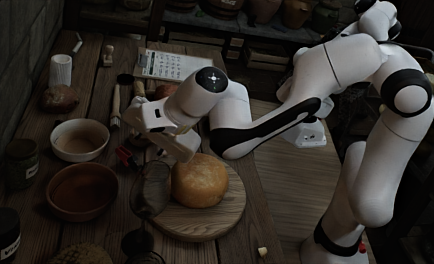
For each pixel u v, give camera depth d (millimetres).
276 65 3578
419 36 4356
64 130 1014
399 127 858
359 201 881
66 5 1543
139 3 1710
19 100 1028
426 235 1888
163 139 901
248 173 1135
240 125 792
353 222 987
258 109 1705
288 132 1563
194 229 887
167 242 864
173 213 907
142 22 1669
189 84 777
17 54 919
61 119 1068
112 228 853
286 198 1287
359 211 877
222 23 3231
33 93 1149
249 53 3469
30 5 966
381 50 844
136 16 1689
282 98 1137
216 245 901
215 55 1724
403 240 1914
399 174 900
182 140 886
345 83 800
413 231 1991
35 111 1088
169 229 869
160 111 828
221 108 820
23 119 1048
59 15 1483
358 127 3190
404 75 753
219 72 805
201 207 924
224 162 1111
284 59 3570
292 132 1554
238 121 799
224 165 1100
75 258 715
